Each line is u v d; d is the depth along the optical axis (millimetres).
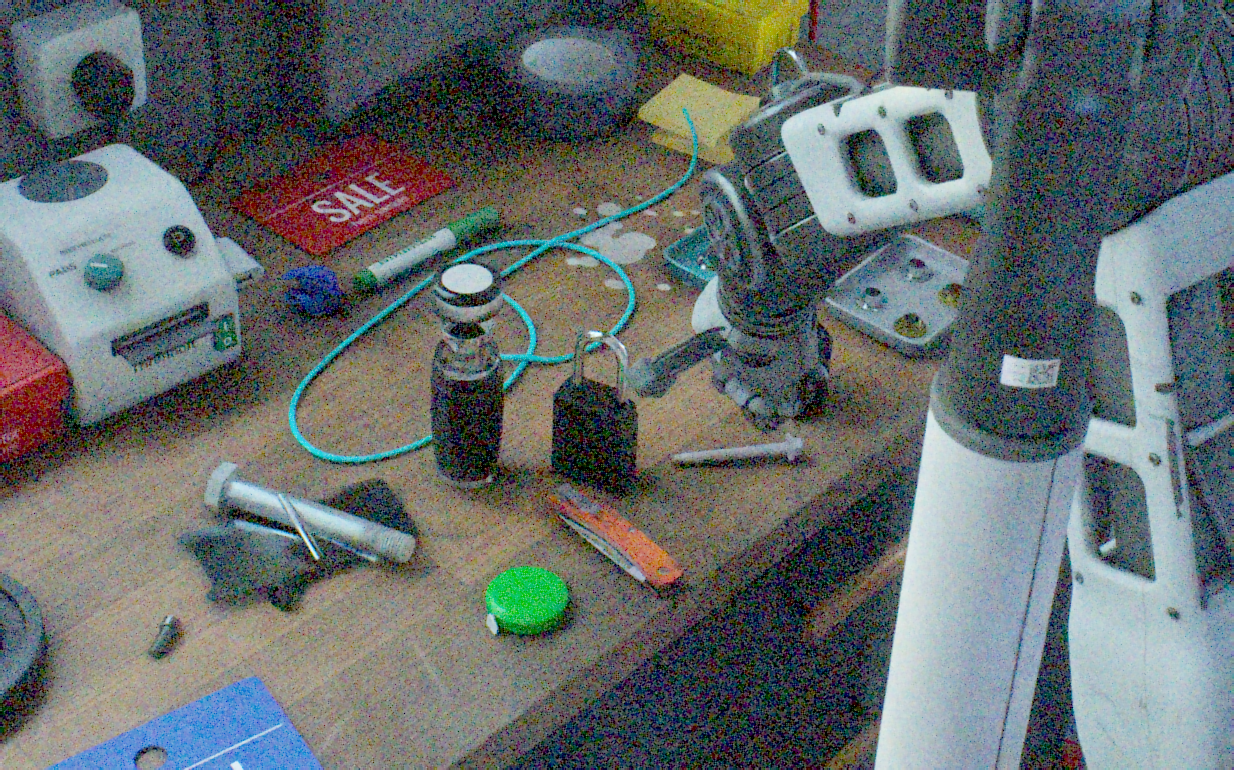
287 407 1374
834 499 1357
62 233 1324
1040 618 677
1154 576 866
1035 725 1920
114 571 1229
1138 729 875
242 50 1645
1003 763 709
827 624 1374
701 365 1449
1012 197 591
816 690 1497
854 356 1473
